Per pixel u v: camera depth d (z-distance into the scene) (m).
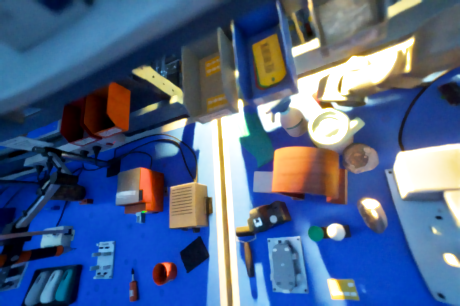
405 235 0.629
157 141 1.158
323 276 0.700
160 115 1.007
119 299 1.033
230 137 0.966
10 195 1.673
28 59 0.318
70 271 1.185
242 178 0.897
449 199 0.469
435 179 0.481
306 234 0.748
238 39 0.561
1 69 0.341
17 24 0.294
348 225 0.679
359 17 0.482
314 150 0.549
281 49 0.559
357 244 0.680
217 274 0.853
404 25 0.653
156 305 0.940
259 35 0.598
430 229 0.611
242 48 0.573
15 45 0.321
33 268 1.354
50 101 0.374
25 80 0.308
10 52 0.342
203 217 0.891
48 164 1.312
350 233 0.681
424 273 0.604
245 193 0.876
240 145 0.935
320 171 0.538
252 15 0.553
